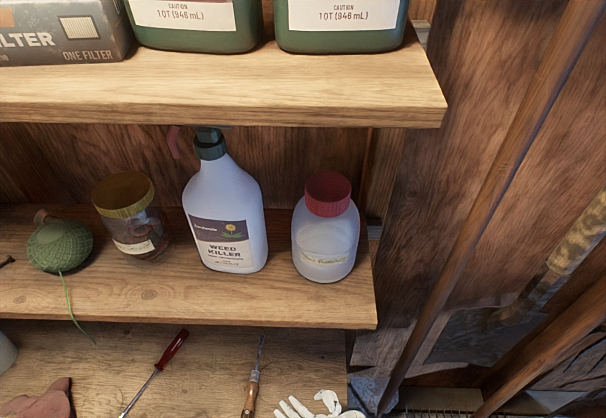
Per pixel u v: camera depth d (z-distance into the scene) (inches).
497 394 38.73
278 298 19.76
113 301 19.69
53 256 19.38
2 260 21.52
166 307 19.43
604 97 21.62
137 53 11.74
